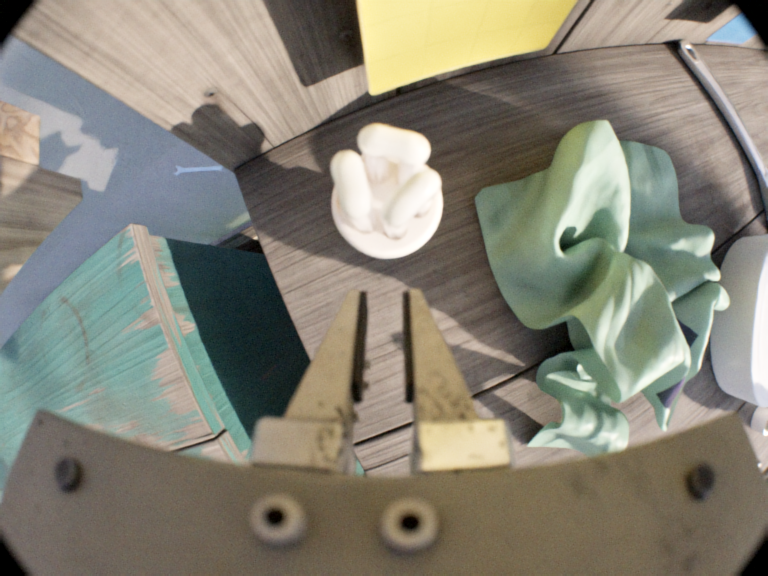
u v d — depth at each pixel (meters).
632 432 0.210
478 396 0.212
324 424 0.062
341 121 0.206
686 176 0.200
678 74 0.194
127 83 0.089
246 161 0.209
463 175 0.206
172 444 0.219
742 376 0.164
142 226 0.226
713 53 0.189
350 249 0.210
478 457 0.056
